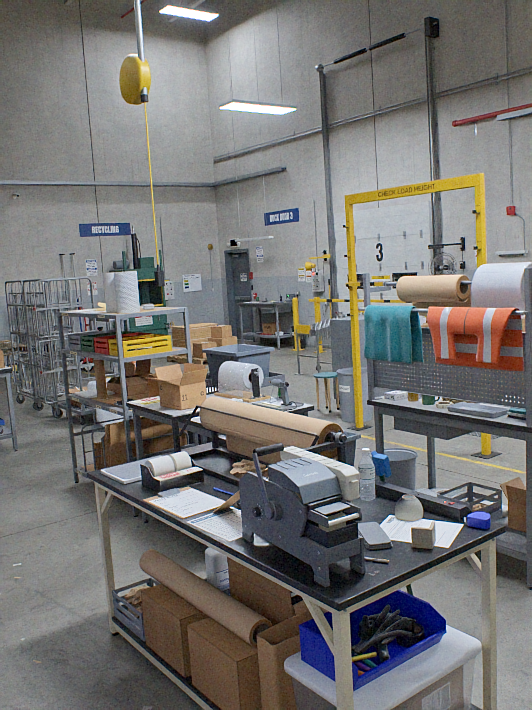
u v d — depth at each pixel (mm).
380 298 12659
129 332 5900
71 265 14660
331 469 2225
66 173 14459
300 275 14509
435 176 11342
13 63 13653
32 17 13808
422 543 2286
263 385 5857
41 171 14143
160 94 15630
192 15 14385
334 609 2018
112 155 15043
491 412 3888
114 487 3157
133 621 3410
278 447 2301
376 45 11827
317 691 2278
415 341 4059
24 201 13978
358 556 2131
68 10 14236
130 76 4264
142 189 15525
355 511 2108
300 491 2116
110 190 15071
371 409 7769
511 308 3475
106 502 3340
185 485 3105
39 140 14074
